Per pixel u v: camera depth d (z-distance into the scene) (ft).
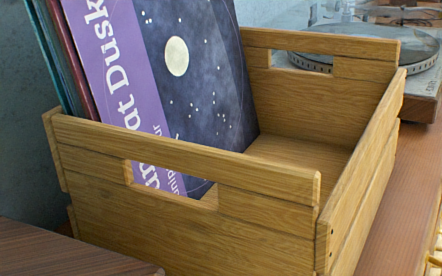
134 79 1.660
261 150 2.388
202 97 2.040
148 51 1.723
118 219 1.583
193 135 1.986
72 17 1.415
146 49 1.713
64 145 1.545
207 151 1.262
